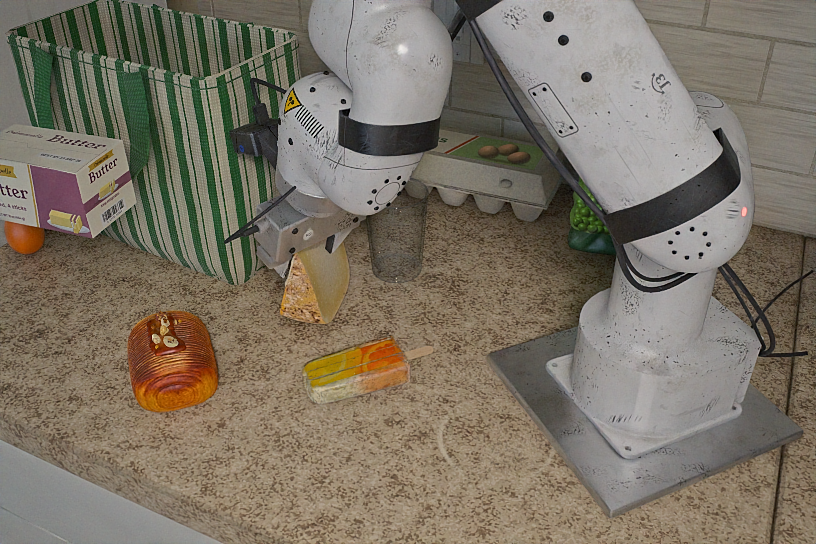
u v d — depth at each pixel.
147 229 0.880
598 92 0.430
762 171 0.921
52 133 0.730
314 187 0.653
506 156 0.963
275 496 0.630
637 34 0.418
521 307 0.831
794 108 0.869
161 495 0.641
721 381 0.645
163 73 0.743
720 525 0.602
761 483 0.635
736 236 0.469
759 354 0.673
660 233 0.470
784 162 0.904
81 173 0.674
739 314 0.818
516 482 0.640
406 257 0.909
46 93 0.824
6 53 0.898
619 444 0.653
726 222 0.461
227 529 0.621
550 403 0.701
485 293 0.852
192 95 0.737
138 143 0.776
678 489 0.629
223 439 0.681
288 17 1.097
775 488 0.632
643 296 0.612
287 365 0.759
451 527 0.605
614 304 0.645
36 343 0.787
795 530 0.597
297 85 0.625
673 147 0.439
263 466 0.656
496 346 0.780
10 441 0.722
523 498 0.627
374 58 0.540
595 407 0.672
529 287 0.860
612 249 0.898
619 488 0.622
